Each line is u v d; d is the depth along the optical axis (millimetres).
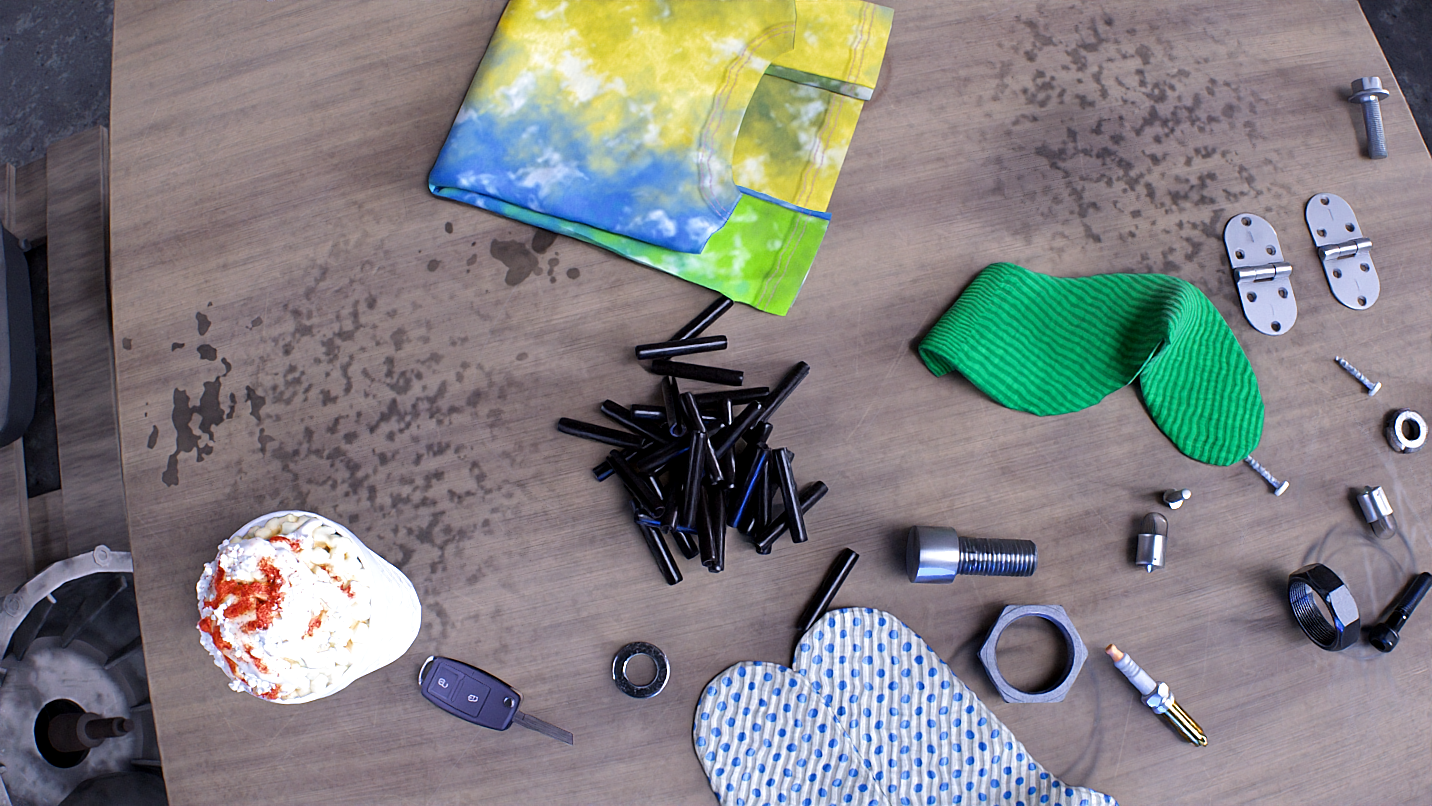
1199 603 546
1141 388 567
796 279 590
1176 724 522
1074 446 568
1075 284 584
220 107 636
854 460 571
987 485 565
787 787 529
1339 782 520
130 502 578
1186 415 565
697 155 606
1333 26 626
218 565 422
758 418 560
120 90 644
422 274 603
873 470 569
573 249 603
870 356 583
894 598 553
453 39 640
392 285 602
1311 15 628
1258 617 543
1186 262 591
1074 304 581
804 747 532
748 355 586
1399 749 522
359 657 446
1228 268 589
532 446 578
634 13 626
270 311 602
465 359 591
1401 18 1515
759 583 557
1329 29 625
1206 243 593
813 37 625
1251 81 617
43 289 1479
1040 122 613
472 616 558
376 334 596
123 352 600
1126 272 590
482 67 618
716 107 617
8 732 967
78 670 1073
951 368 576
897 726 534
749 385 582
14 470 1264
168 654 557
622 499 570
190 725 547
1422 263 586
